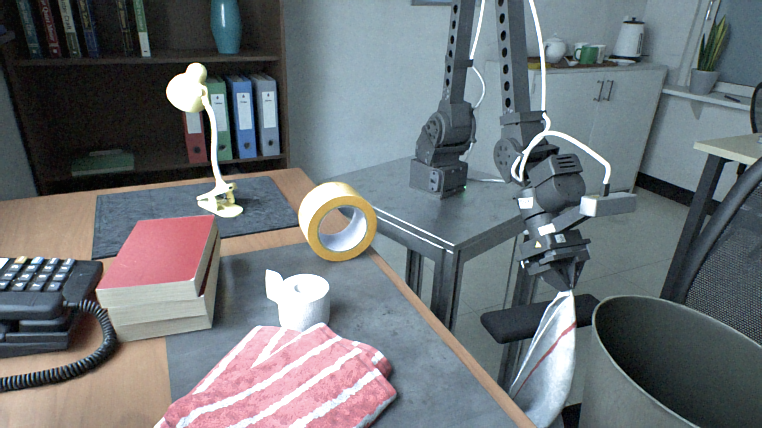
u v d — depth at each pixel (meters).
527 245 0.759
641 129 2.915
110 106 2.044
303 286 0.629
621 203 0.670
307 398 0.471
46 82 1.918
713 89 2.836
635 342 0.698
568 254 0.728
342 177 1.149
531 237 0.771
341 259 0.773
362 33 2.388
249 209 0.939
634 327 0.692
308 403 0.465
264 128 2.047
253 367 0.502
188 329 0.602
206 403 0.451
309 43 2.300
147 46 1.796
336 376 0.501
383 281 0.725
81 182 2.041
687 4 2.854
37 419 0.482
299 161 2.523
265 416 0.449
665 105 3.066
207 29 2.079
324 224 0.901
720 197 2.847
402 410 0.504
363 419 0.471
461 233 0.903
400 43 2.492
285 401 0.468
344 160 2.630
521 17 0.780
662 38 3.020
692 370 0.666
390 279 0.737
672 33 2.959
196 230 0.678
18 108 1.720
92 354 0.547
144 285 0.561
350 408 0.475
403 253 2.359
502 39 0.805
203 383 0.491
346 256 0.774
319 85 2.403
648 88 2.796
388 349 0.588
